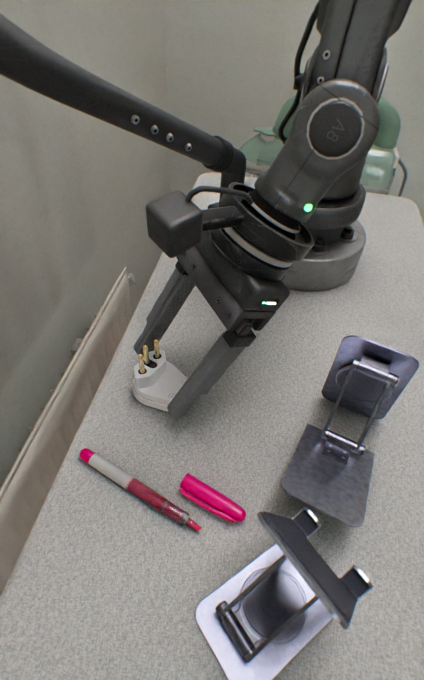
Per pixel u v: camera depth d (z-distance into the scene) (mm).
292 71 923
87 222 704
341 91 215
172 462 349
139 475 340
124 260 919
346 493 296
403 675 260
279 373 419
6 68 241
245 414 384
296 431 374
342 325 470
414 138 972
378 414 376
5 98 448
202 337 450
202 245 297
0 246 485
